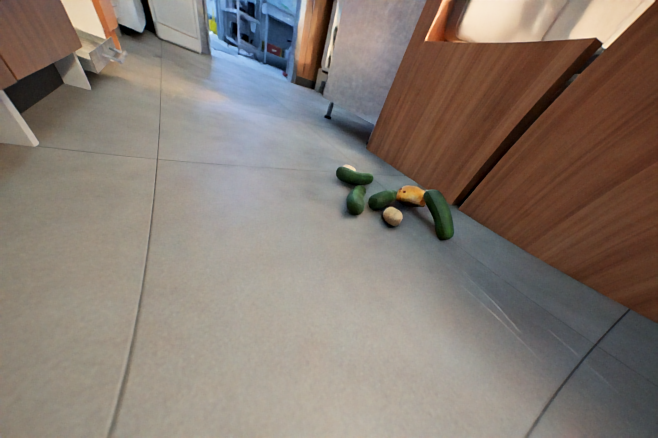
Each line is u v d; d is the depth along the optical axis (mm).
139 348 217
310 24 2767
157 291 261
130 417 185
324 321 288
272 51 4374
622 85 531
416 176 922
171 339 228
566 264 597
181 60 1615
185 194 420
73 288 246
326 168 756
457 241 586
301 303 299
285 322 272
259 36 4179
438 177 843
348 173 648
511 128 660
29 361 200
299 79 3065
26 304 229
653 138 507
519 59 648
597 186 553
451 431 237
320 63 3069
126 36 1577
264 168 613
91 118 551
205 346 230
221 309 263
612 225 543
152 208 366
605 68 546
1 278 243
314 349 256
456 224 677
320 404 219
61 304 233
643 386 372
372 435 214
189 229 351
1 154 379
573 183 577
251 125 907
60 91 613
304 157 782
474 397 271
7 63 365
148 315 240
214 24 7833
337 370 246
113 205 350
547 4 983
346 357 260
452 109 787
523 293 475
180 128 665
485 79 708
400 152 982
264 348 242
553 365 348
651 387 376
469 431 243
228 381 213
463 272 475
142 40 1688
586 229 568
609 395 339
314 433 202
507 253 609
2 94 378
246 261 331
